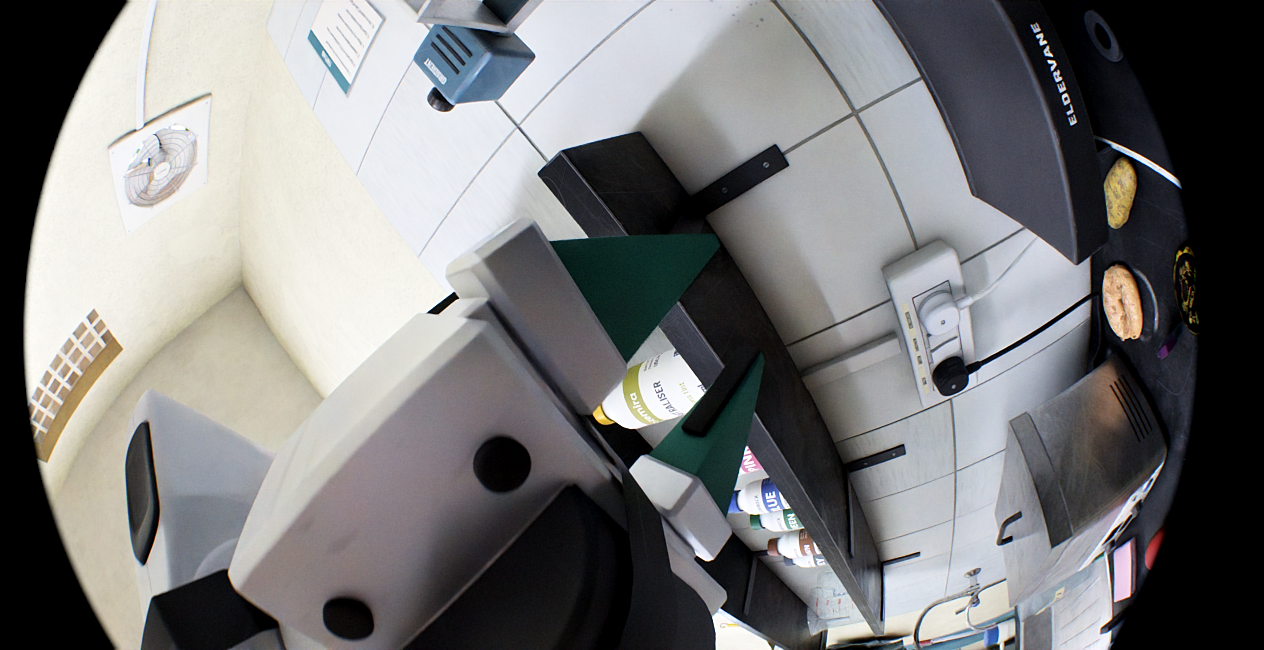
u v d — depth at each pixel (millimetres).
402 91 381
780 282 375
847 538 377
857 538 431
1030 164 89
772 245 356
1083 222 62
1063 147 54
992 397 322
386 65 361
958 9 67
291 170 559
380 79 377
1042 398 275
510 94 351
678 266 74
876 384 393
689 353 252
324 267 695
